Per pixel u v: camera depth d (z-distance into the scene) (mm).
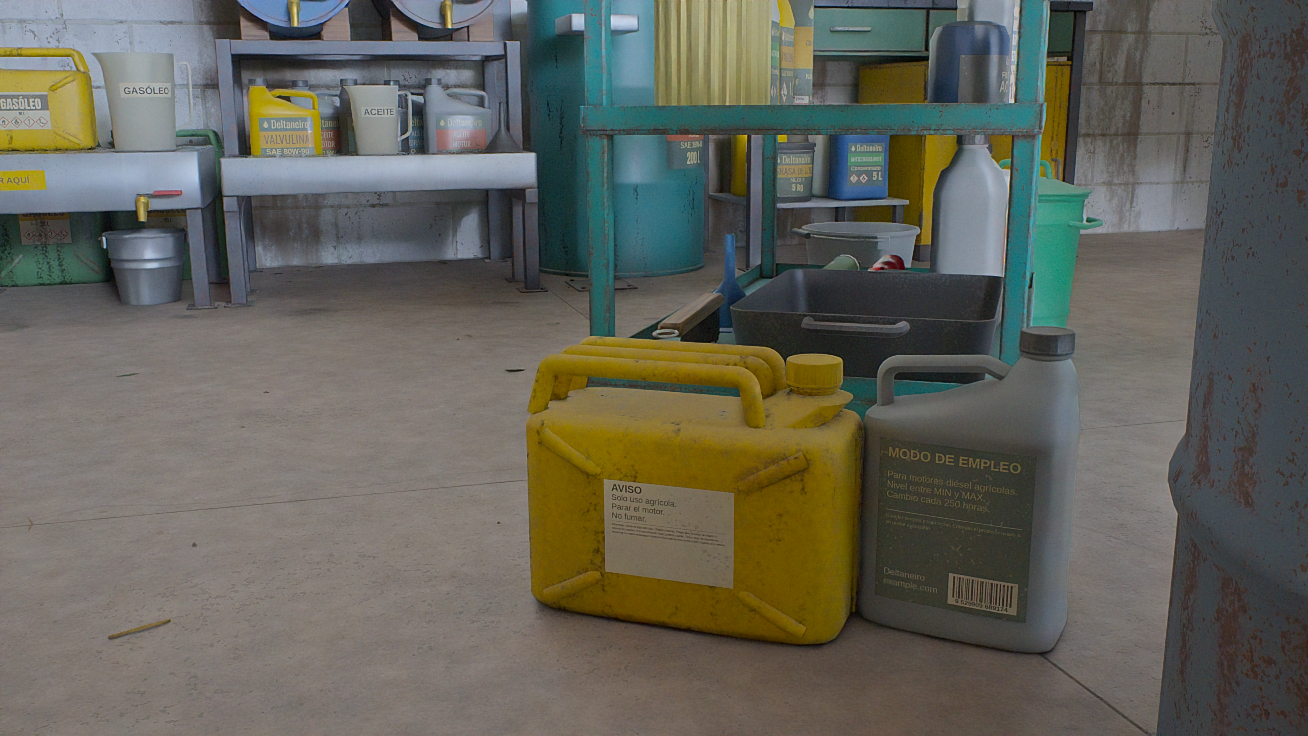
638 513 1205
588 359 1218
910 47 3852
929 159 3965
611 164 1535
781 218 4528
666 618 1220
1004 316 1402
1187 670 721
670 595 1212
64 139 3319
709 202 4436
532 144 3862
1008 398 1134
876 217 4321
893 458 1186
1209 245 712
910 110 1381
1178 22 4816
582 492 1223
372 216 4116
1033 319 2637
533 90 3775
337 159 3245
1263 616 631
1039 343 1130
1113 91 4800
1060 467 1126
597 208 1533
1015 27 1734
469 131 3617
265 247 4041
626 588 1229
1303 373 594
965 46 1384
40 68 3744
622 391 1326
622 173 3679
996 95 1399
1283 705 619
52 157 3052
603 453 1205
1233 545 642
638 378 1201
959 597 1181
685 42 1502
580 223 3736
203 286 3227
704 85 1505
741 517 1167
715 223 4460
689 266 3865
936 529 1179
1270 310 618
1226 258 671
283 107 3462
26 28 3711
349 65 3991
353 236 4113
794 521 1152
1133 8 4746
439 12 3426
